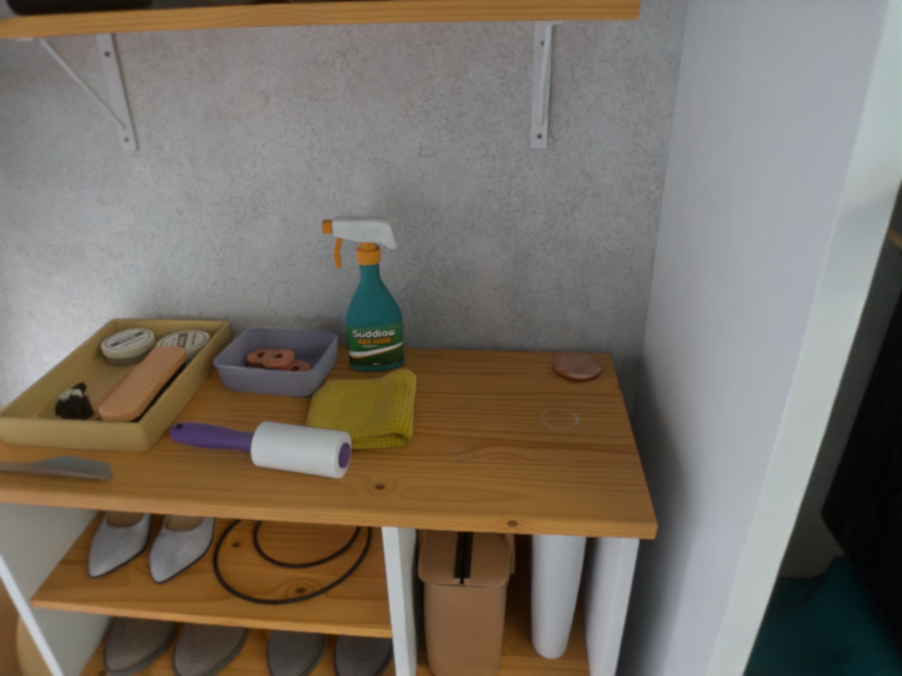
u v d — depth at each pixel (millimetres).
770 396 497
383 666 931
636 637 944
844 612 919
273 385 852
